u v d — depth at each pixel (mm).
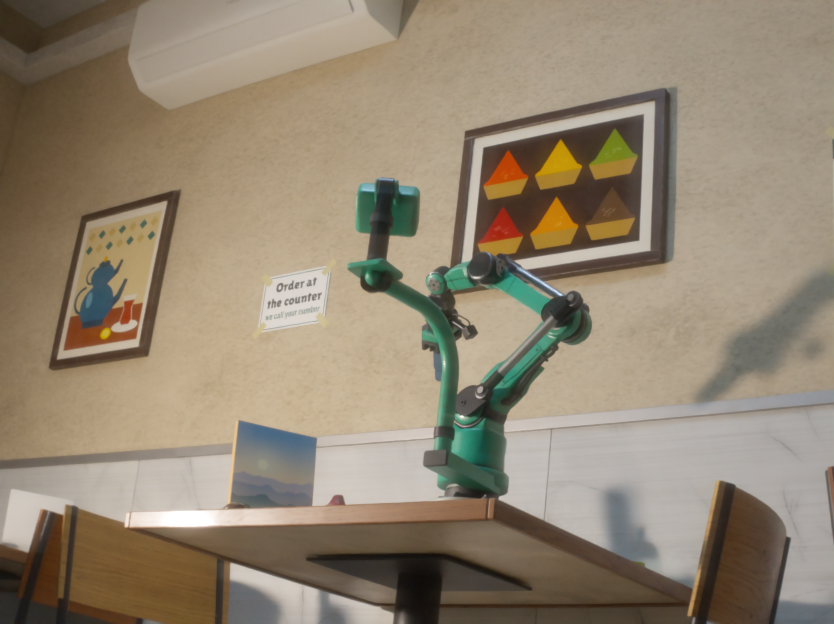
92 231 3577
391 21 3134
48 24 4209
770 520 1784
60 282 3611
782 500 2188
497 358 2640
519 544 1814
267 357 3015
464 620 2465
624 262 2518
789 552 2147
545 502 2459
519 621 2397
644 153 2591
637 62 2705
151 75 3441
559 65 2825
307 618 2680
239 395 3024
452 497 1873
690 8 2675
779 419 2245
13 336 3660
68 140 3861
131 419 3218
